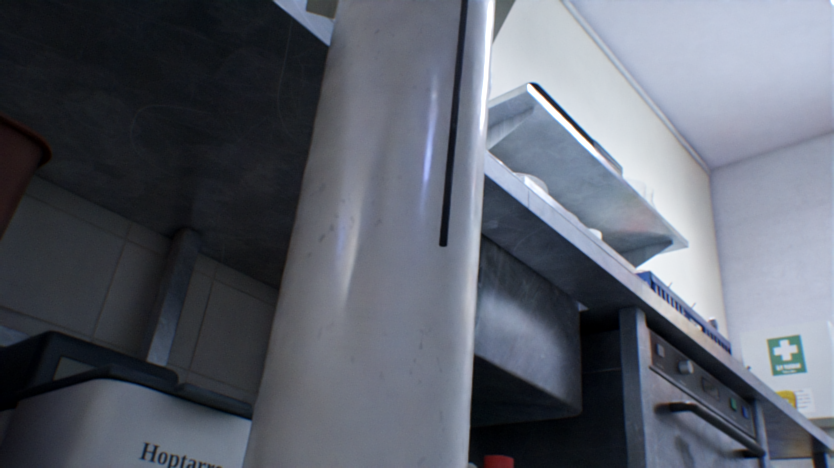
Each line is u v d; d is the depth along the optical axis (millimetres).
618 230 2875
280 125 1096
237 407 799
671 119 4079
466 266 543
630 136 3622
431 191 541
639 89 3840
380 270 500
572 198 2706
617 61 3694
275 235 1413
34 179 1302
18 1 929
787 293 3835
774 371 3567
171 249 1416
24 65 1038
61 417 749
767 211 4097
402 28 610
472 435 1731
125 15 929
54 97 1096
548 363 1384
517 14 2989
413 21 614
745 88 3814
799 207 3989
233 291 1557
